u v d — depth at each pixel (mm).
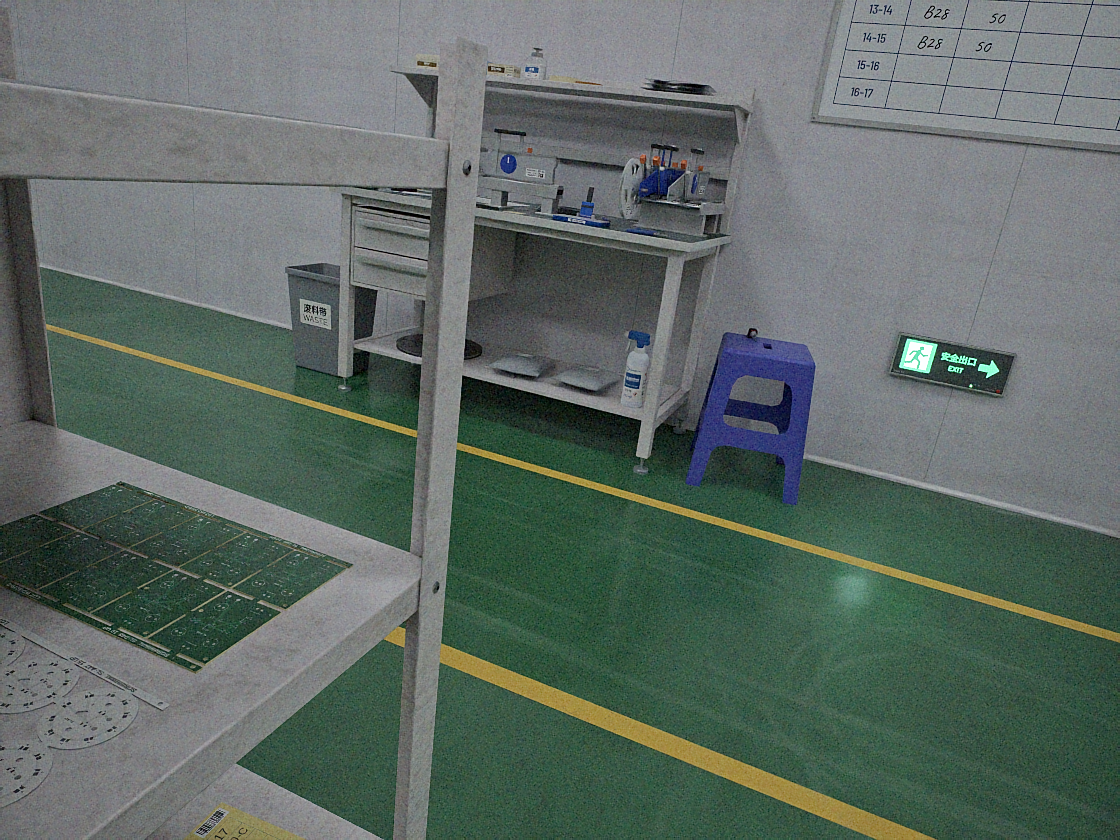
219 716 423
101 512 610
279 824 726
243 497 668
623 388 2507
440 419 541
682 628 1649
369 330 3067
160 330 3303
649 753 1285
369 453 2329
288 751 1192
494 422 2731
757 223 2643
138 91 3595
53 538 567
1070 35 2165
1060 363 2393
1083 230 2278
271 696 445
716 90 2581
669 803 1189
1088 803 1303
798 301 2657
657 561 1916
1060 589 2048
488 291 2800
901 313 2536
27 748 385
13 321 731
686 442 2786
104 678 438
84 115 265
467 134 484
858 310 2587
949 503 2541
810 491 2487
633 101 2642
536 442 2595
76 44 3672
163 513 621
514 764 1224
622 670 1486
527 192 2473
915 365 2541
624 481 2372
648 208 2479
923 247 2459
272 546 594
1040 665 1687
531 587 1728
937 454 2609
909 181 2425
